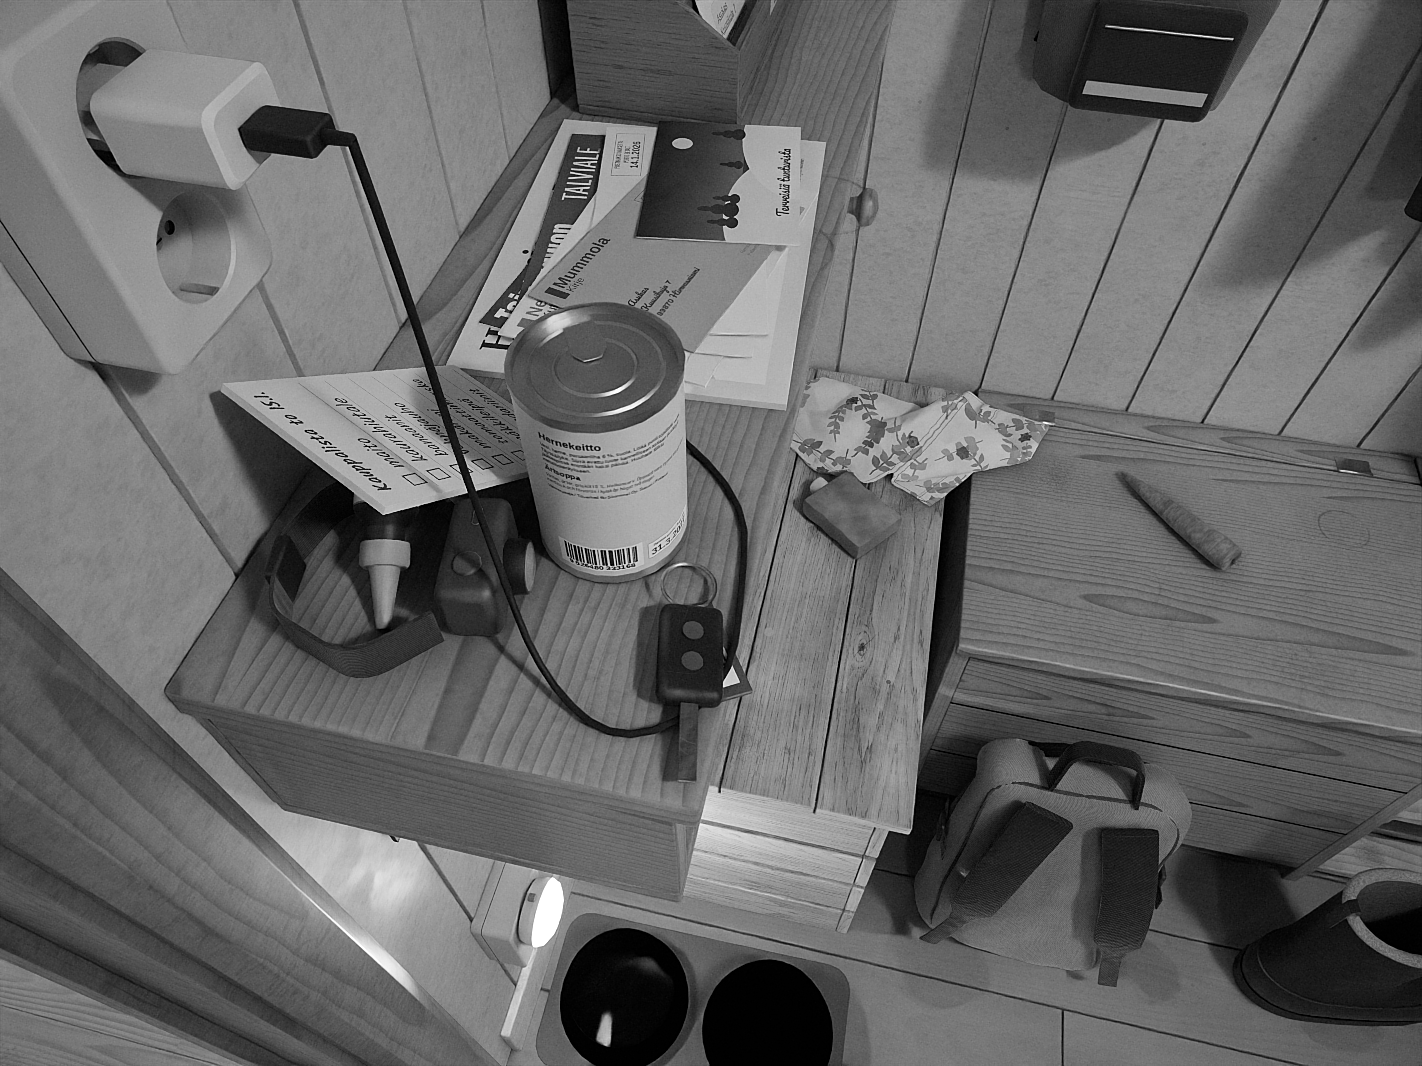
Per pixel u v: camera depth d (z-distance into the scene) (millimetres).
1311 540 1117
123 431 379
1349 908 1022
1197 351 1157
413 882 766
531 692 427
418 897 783
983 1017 1209
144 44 302
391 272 562
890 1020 1206
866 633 1036
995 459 1163
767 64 788
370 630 447
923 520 1134
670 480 429
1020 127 994
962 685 1112
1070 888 1091
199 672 432
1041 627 1040
